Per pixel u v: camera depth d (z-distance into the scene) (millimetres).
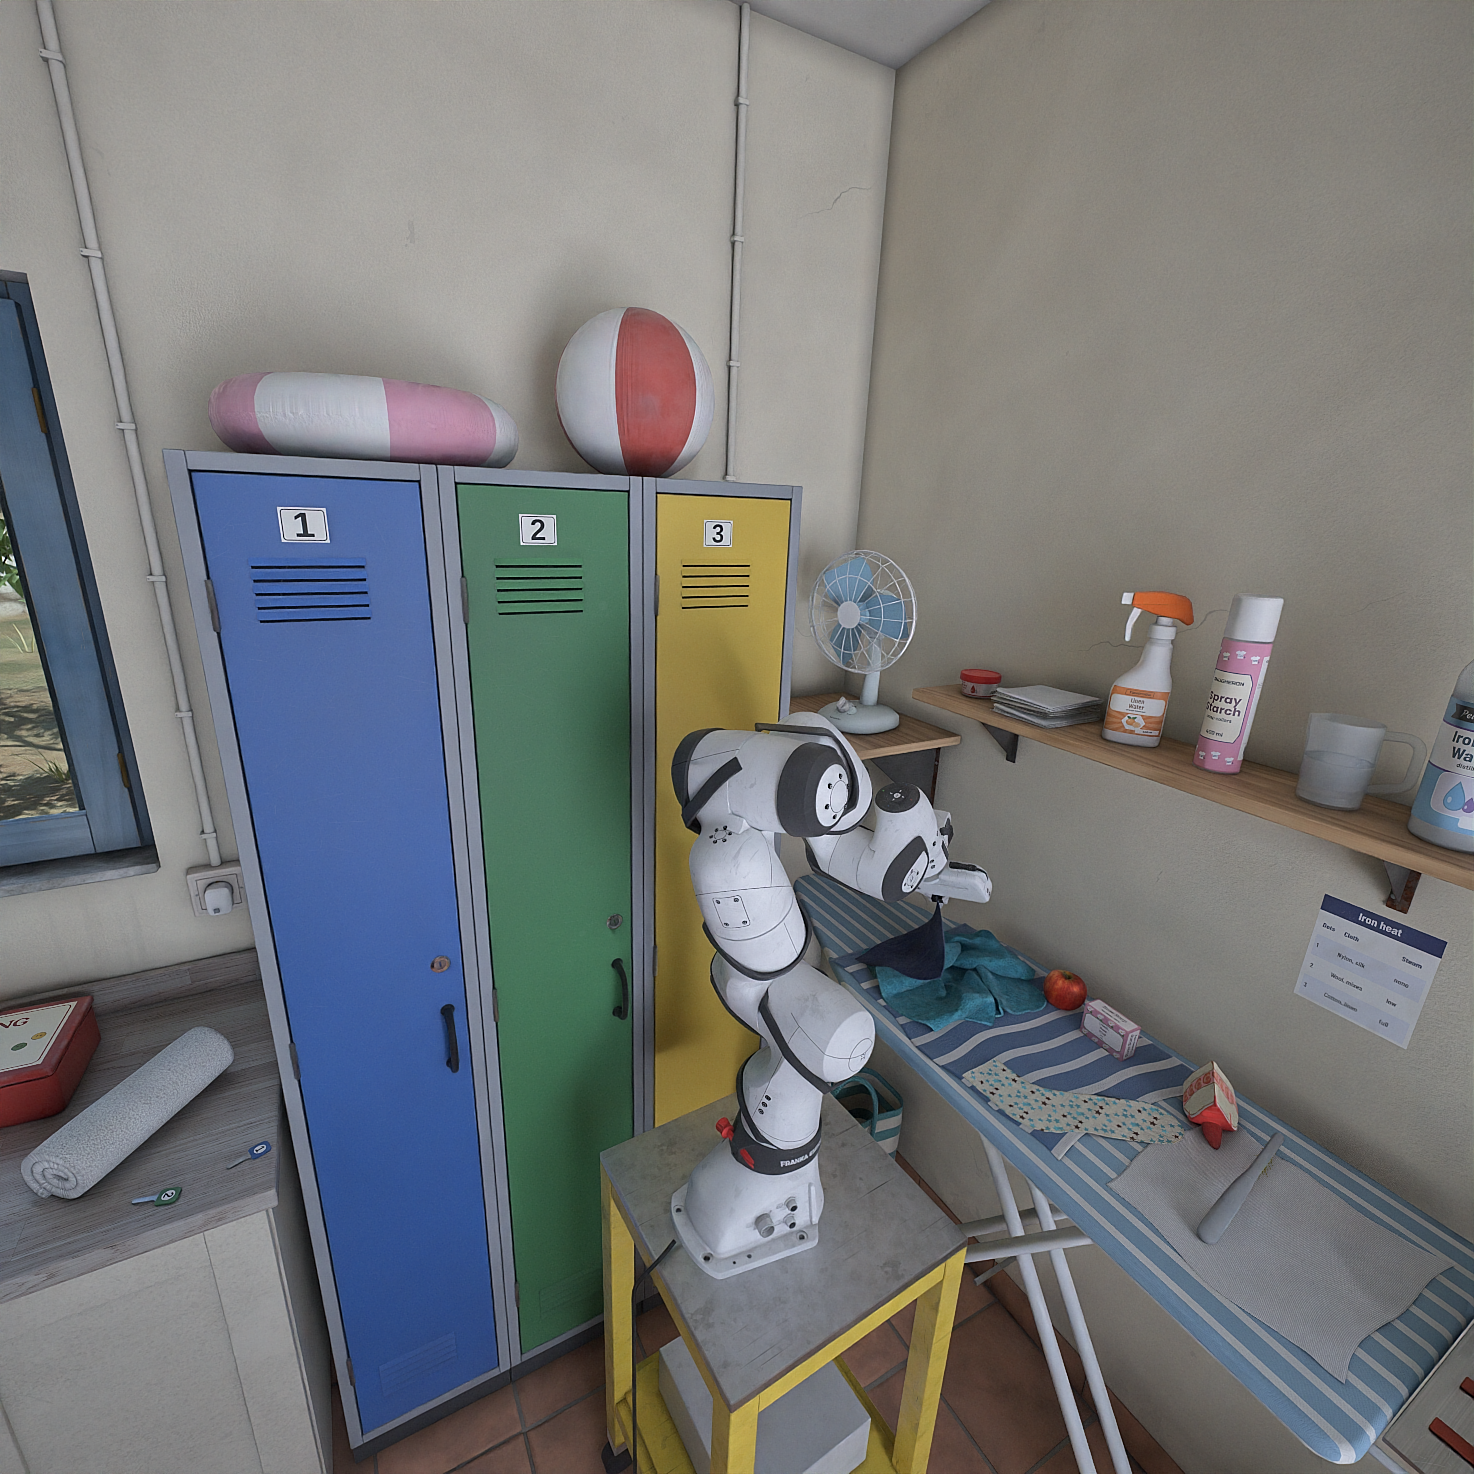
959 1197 1729
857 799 901
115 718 1225
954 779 1584
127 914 1261
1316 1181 953
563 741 1111
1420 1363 751
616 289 1356
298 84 1069
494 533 979
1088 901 1327
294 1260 1151
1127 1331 1361
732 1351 866
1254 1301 802
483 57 1164
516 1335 1411
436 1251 1264
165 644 1180
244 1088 1125
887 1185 1088
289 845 965
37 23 934
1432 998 911
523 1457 1344
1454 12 795
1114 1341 1390
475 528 965
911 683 1667
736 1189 976
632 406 1082
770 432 1589
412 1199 1211
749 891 789
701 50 1312
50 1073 1042
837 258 1550
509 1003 1195
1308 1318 787
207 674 868
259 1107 1092
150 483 1115
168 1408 1011
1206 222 1030
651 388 1077
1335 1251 863
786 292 1516
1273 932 1062
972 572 1473
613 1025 1311
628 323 1078
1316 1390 723
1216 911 1129
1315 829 852
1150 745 1100
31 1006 1160
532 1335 1431
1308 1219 902
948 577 1531
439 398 927
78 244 1007
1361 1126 993
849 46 1425
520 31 1177
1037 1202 1253
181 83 1011
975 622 1481
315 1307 1315
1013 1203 1225
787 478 1640
